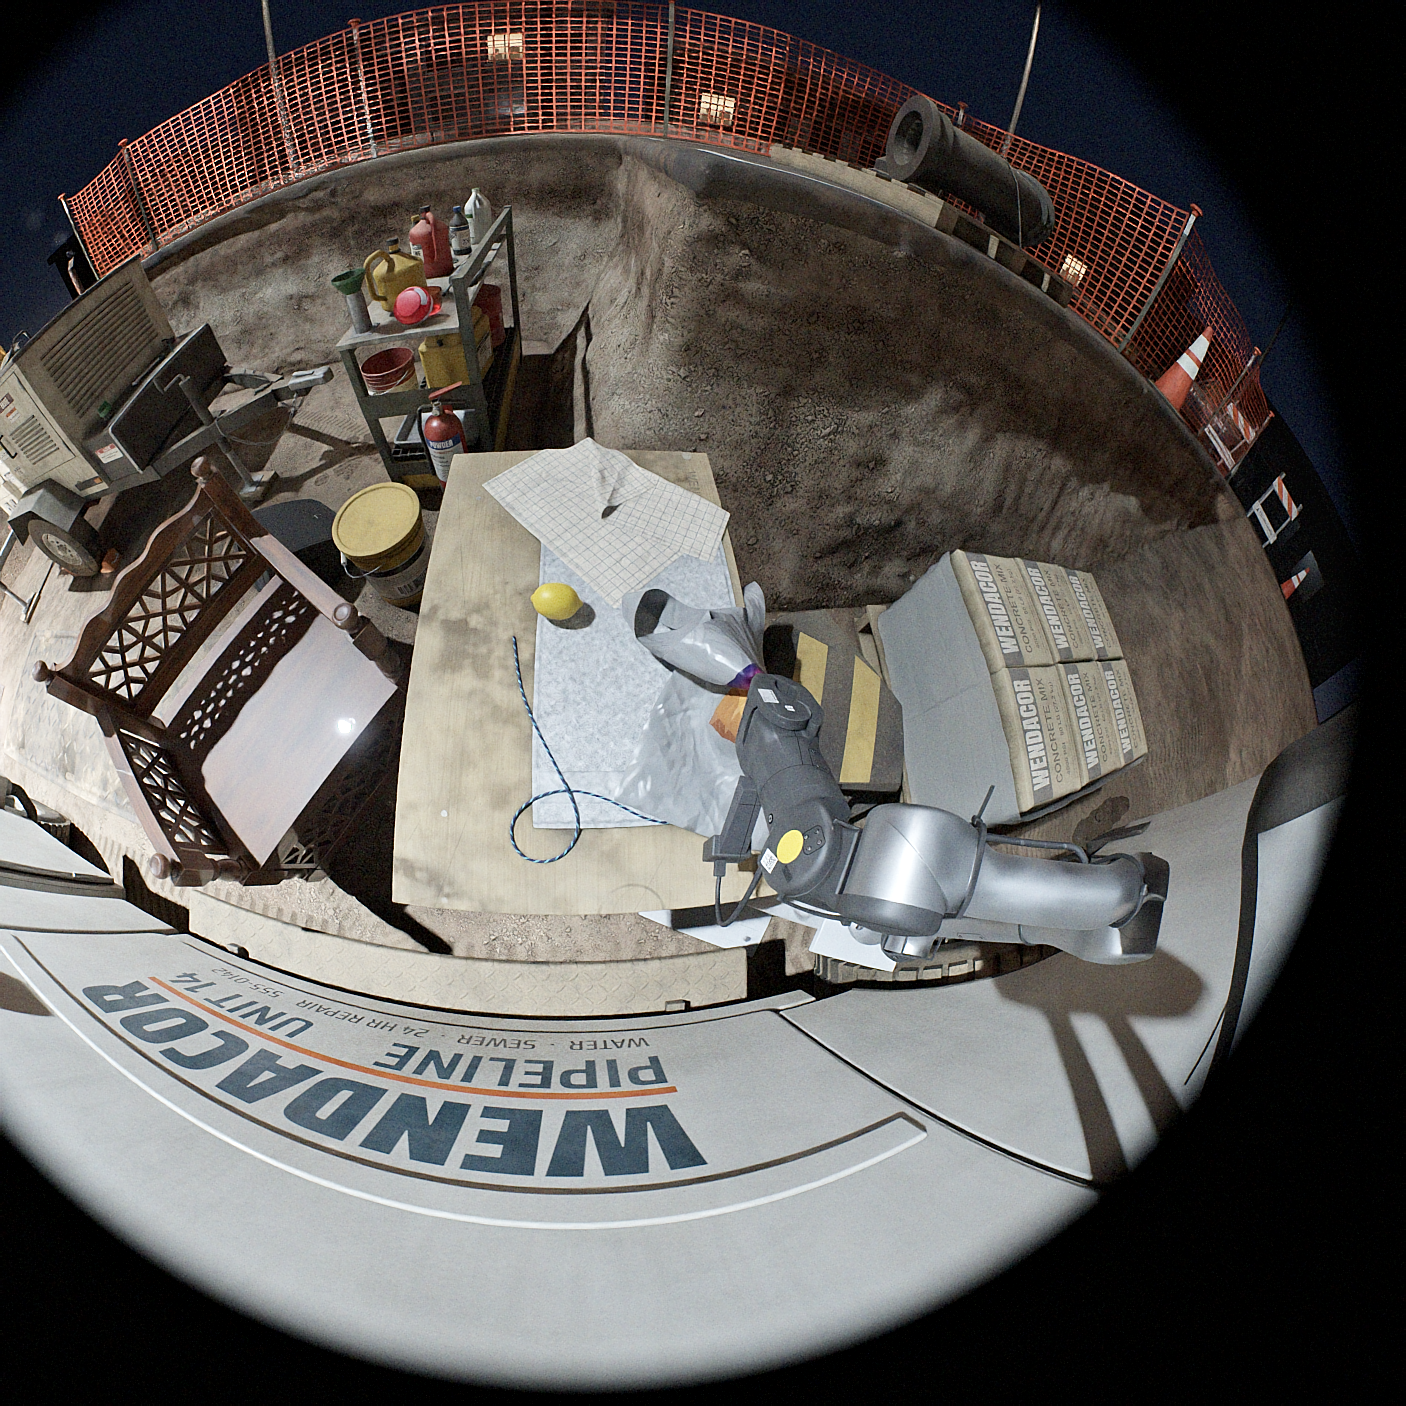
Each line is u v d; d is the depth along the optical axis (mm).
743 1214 96
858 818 1215
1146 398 753
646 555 720
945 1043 245
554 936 1064
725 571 709
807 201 702
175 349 1399
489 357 1826
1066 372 880
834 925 464
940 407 1143
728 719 517
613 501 770
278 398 1620
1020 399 1046
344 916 1044
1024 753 723
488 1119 264
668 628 657
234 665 1001
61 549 1362
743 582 1532
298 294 2228
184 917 925
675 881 488
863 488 1355
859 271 841
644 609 672
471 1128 242
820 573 1528
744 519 1437
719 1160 178
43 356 686
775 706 377
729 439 1290
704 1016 564
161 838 545
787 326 1008
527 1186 155
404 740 570
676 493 784
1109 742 698
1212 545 1102
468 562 715
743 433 1280
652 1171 175
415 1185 130
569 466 824
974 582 971
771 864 249
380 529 1298
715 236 830
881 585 1579
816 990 759
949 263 731
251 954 653
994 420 1142
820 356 1079
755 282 913
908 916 147
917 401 1153
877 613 1460
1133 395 790
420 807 527
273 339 2373
